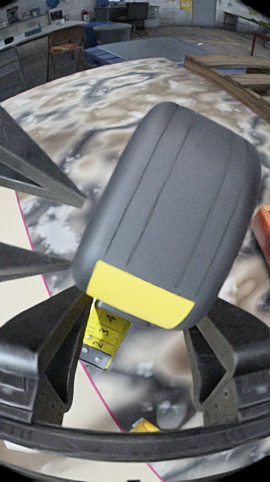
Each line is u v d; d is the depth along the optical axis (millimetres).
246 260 348
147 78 642
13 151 82
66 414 251
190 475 186
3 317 320
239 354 60
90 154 467
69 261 90
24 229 391
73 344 102
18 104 612
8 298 334
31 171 90
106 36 2125
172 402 257
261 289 324
